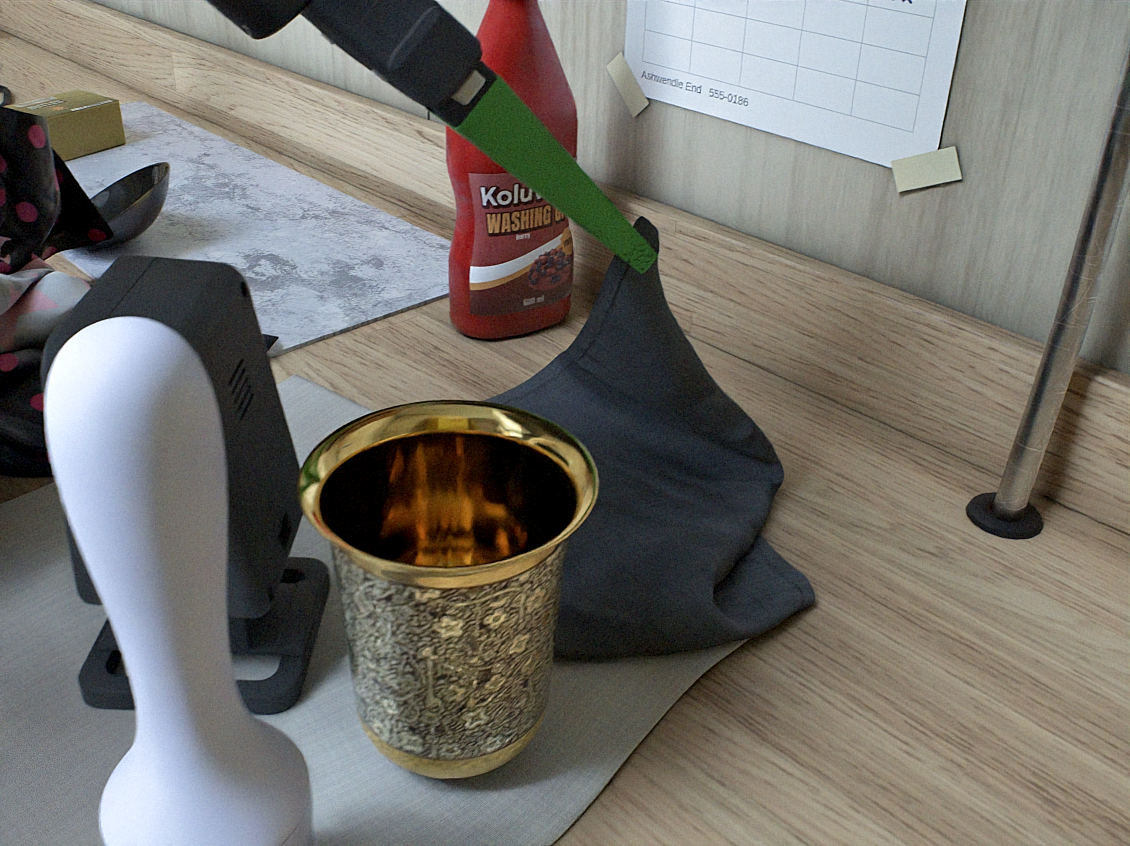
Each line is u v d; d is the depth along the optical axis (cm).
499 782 37.9
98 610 44.7
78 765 37.9
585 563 47.9
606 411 58.0
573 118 62.8
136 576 23.5
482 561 40.2
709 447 55.3
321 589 44.9
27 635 43.3
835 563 49.1
